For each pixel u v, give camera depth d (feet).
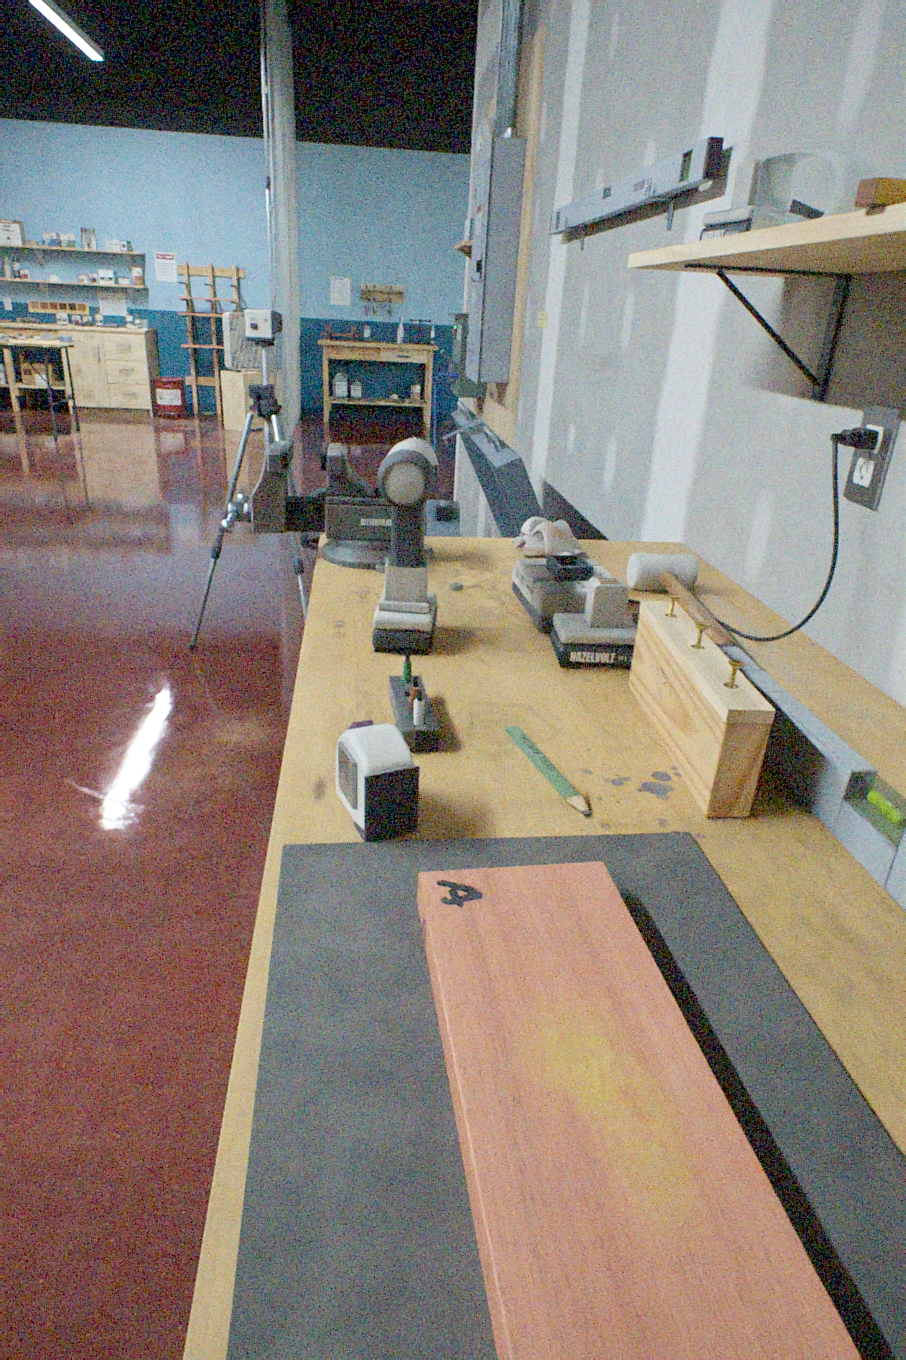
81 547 14.056
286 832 2.067
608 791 2.324
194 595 12.097
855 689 3.075
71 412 28.987
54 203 27.902
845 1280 1.146
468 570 4.232
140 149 27.516
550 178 8.616
